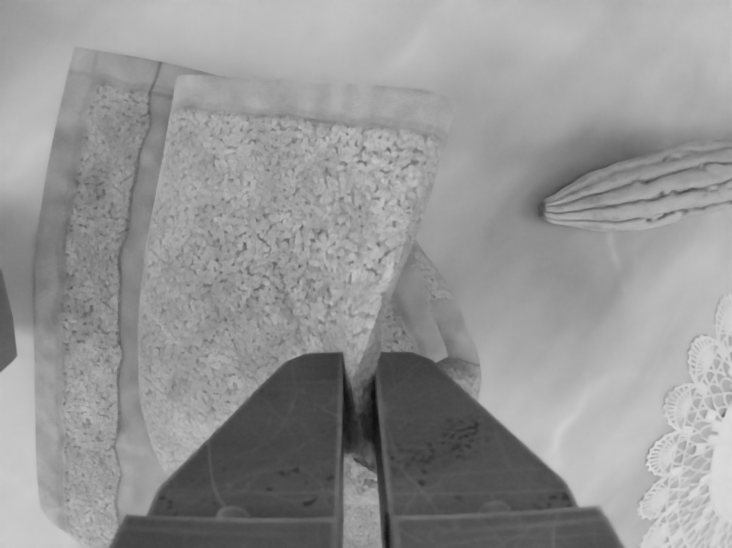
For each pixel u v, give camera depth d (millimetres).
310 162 162
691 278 296
